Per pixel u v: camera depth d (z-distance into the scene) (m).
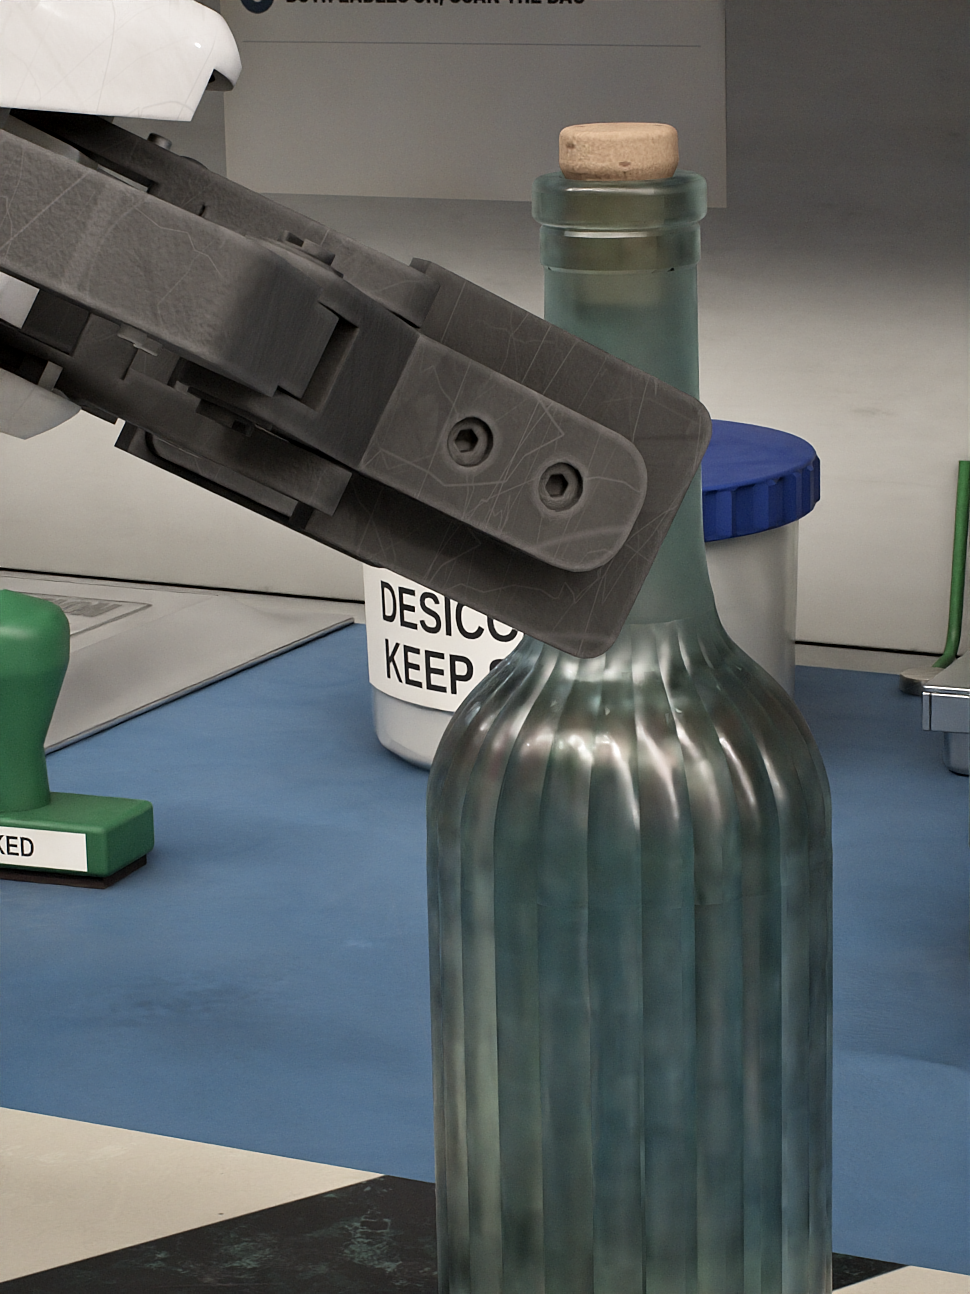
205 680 1.020
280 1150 0.664
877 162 1.019
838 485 1.047
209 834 0.873
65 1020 0.739
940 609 1.040
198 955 0.780
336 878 0.834
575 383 0.393
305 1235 0.620
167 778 0.924
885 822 0.870
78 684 0.993
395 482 0.379
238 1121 0.680
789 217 1.035
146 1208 0.634
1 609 0.826
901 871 0.830
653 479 0.399
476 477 0.383
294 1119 0.680
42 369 0.360
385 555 0.388
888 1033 0.720
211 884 0.832
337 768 0.930
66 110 0.345
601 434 0.388
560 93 1.060
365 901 0.816
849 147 1.022
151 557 1.164
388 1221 0.626
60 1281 0.603
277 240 0.356
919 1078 0.695
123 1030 0.732
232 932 0.795
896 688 1.001
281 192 1.111
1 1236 0.623
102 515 1.170
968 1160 0.652
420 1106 0.686
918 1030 0.722
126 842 0.833
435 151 1.083
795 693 0.998
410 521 0.388
